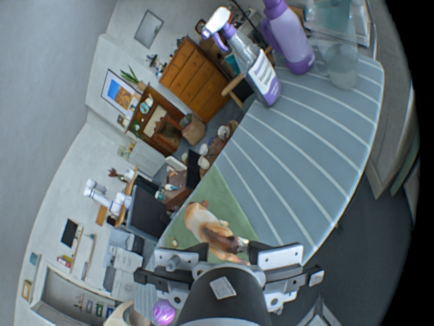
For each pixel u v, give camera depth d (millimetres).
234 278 61
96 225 2736
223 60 1998
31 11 370
